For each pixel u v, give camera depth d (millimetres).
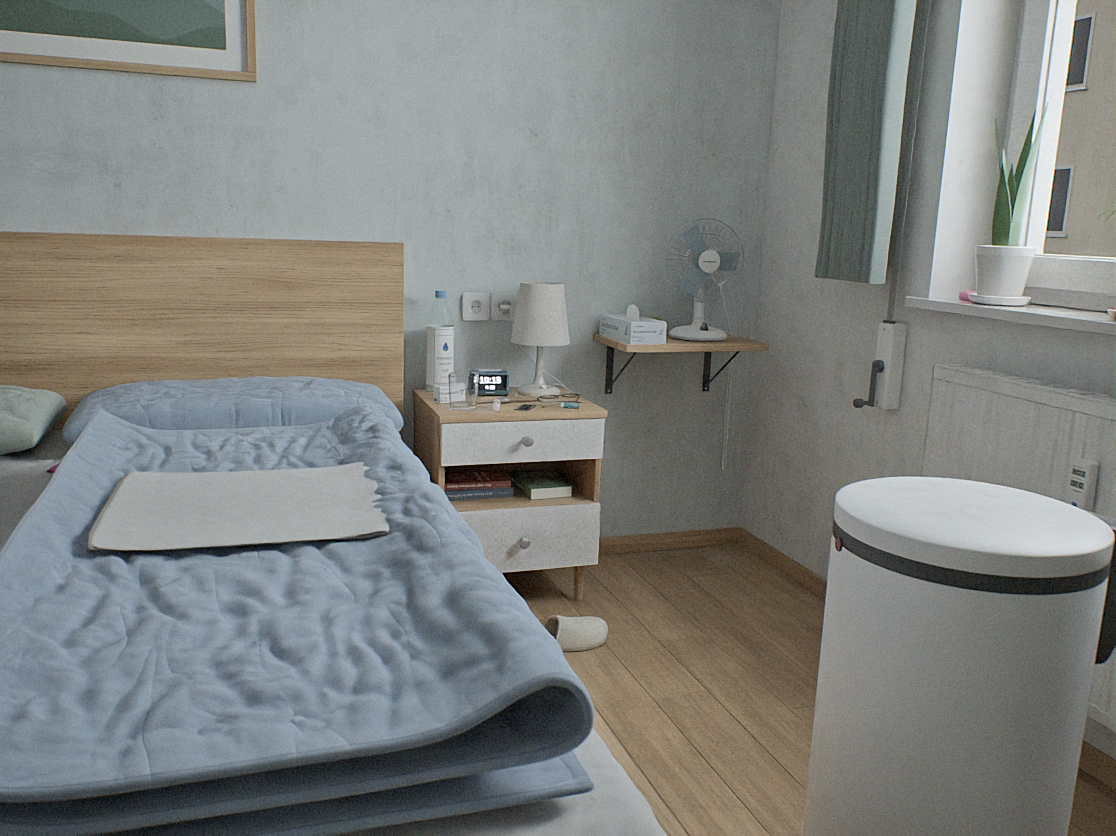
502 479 2610
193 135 2433
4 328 2341
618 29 2738
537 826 885
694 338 2781
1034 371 2007
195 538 1286
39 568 1131
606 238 2853
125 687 919
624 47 2754
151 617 1055
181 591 1129
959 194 2276
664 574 2899
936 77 2259
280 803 811
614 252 2870
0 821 742
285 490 1525
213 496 1476
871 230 2305
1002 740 1149
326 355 2608
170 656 971
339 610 1094
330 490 1534
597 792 937
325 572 1206
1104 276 2006
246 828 818
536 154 2733
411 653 992
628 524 3071
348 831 836
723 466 3116
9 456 2093
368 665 960
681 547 3140
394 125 2589
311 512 1417
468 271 2736
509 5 2625
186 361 2494
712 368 3058
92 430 1765
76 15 2291
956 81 2210
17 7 2249
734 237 2990
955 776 1167
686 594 2747
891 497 1285
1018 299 2088
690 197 2915
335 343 2610
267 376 2568
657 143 2845
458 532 1288
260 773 838
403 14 2540
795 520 2891
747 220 2993
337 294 2585
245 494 1493
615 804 925
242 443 1877
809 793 1372
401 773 848
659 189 2877
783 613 2636
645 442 3032
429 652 992
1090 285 2039
